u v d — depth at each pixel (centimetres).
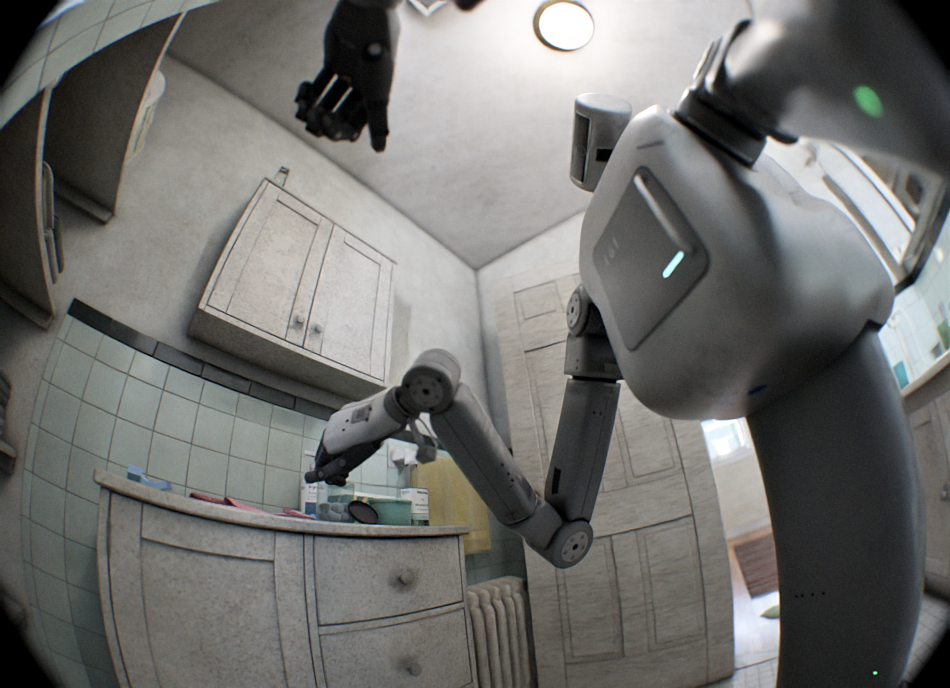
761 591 121.6
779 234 21.8
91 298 45.7
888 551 12.7
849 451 23.7
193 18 56.5
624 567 97.8
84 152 31.9
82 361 40.9
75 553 22.9
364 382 101.2
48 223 21.6
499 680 78.0
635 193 38.2
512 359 154.1
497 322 166.5
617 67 113.2
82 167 34.7
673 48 99.3
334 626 43.7
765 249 22.5
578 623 93.5
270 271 83.8
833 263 21.0
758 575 150.6
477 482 53.3
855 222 82.7
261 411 82.9
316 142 135.8
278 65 96.1
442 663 55.1
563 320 152.9
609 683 75.9
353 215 147.8
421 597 61.2
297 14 77.7
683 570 88.6
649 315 37.3
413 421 51.2
